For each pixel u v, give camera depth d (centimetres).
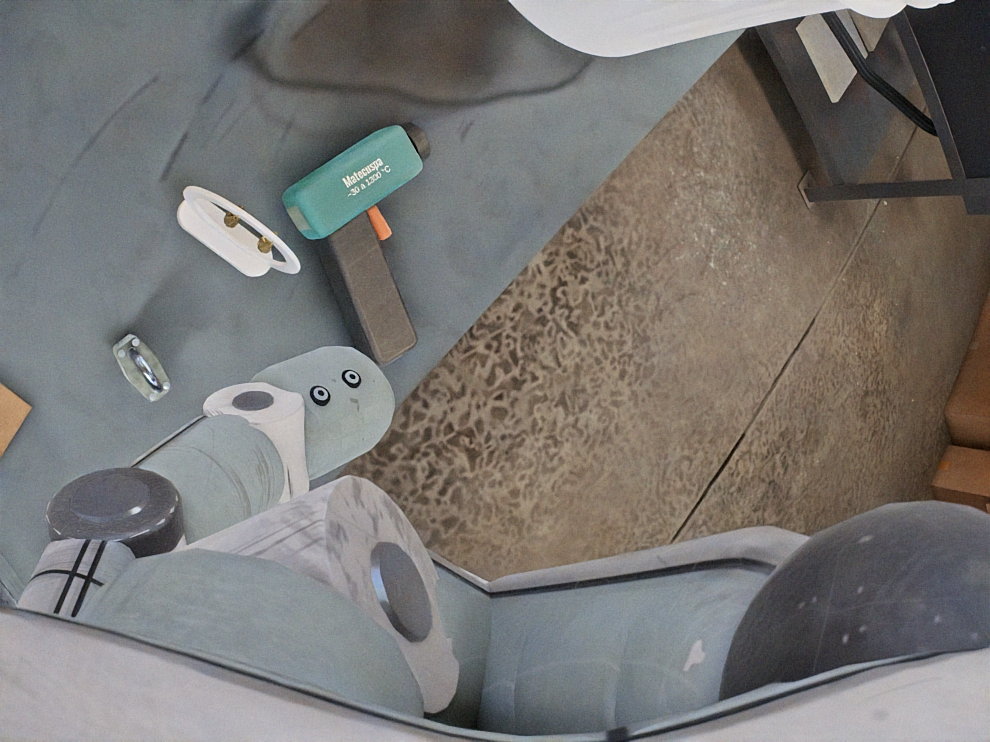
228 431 10.3
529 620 5.1
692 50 70.1
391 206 54.0
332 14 49.8
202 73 45.3
